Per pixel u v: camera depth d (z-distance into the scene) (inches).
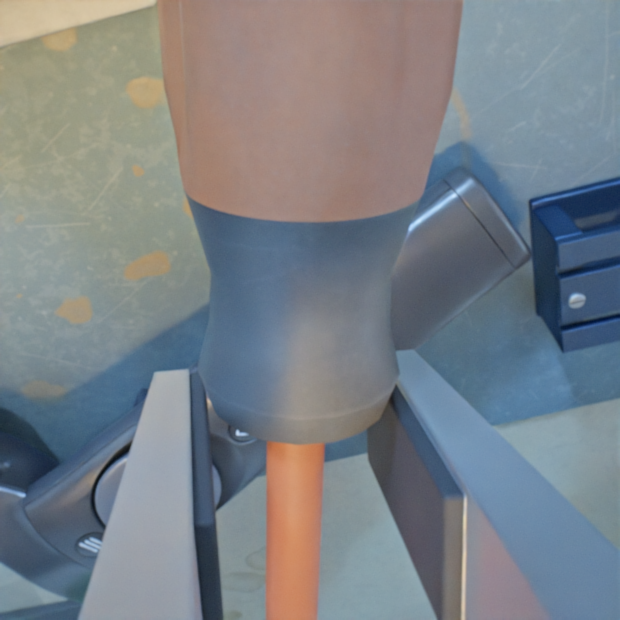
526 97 8.32
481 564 2.72
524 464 2.93
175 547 2.58
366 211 2.77
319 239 2.80
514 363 10.37
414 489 3.24
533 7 7.80
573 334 8.98
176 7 2.86
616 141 8.67
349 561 12.59
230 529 11.99
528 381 10.56
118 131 8.26
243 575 12.63
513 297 9.77
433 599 3.09
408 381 3.68
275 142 2.66
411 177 2.85
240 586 12.78
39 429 10.52
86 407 10.35
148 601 2.34
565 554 2.42
